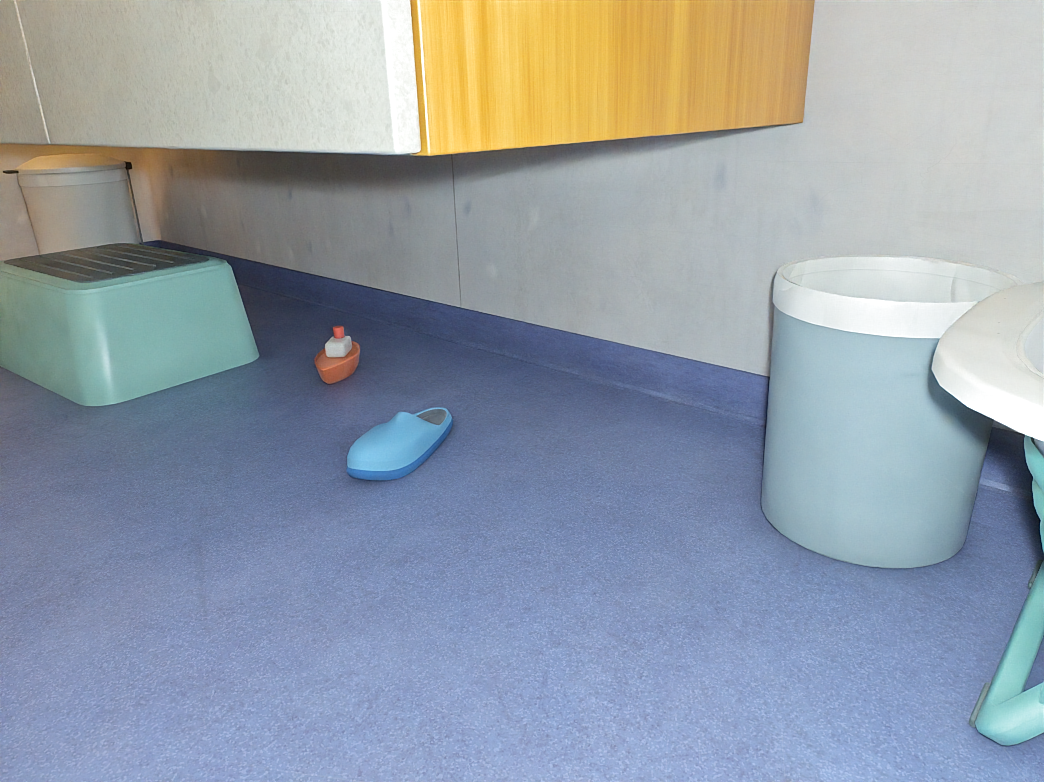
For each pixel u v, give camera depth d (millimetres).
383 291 1257
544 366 1037
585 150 895
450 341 1165
